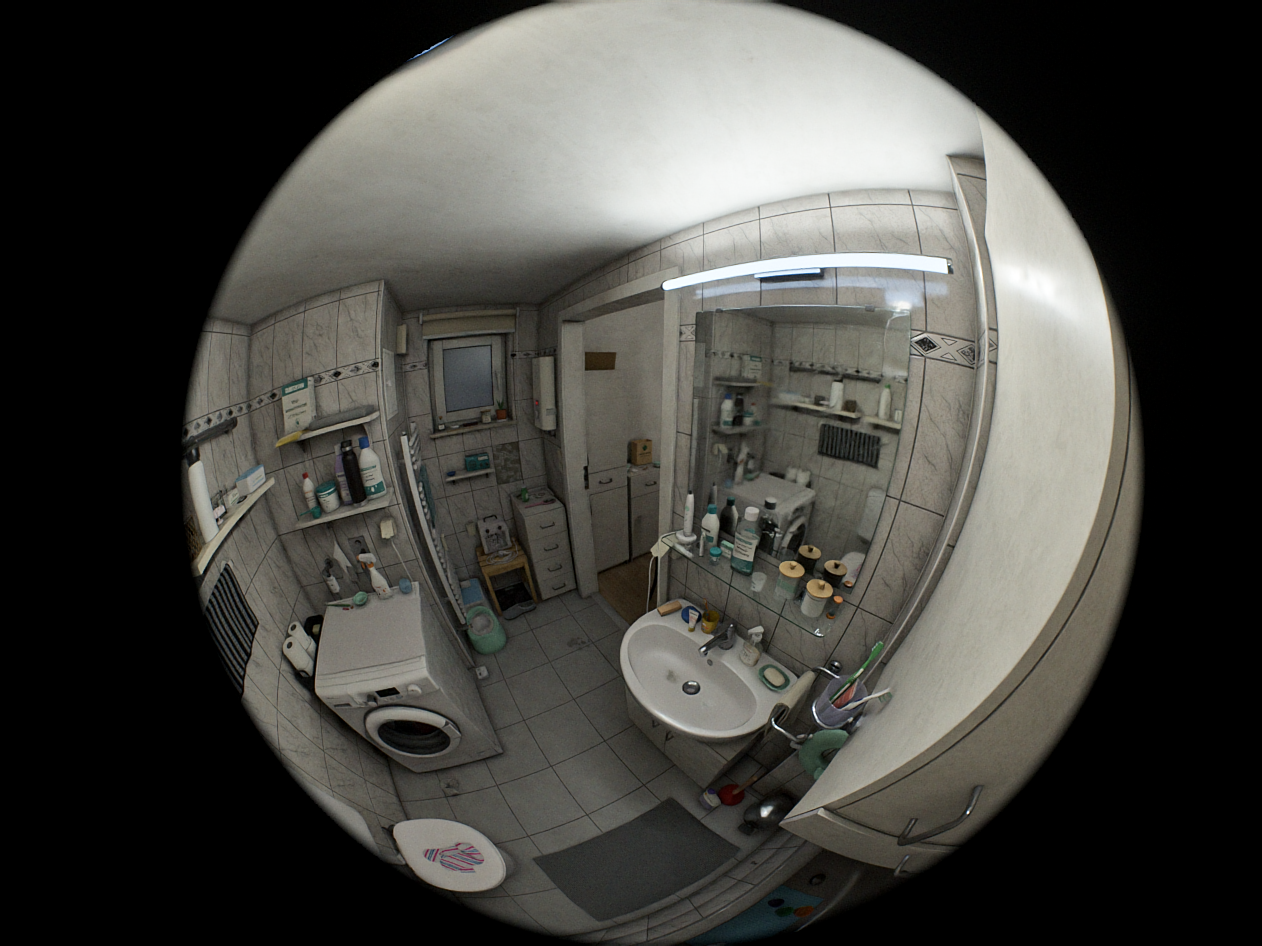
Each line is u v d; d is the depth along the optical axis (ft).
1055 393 0.212
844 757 0.751
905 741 0.381
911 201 0.937
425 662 2.209
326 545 2.463
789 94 0.491
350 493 2.416
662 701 2.689
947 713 0.288
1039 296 0.192
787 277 1.912
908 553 1.633
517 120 0.683
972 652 0.356
